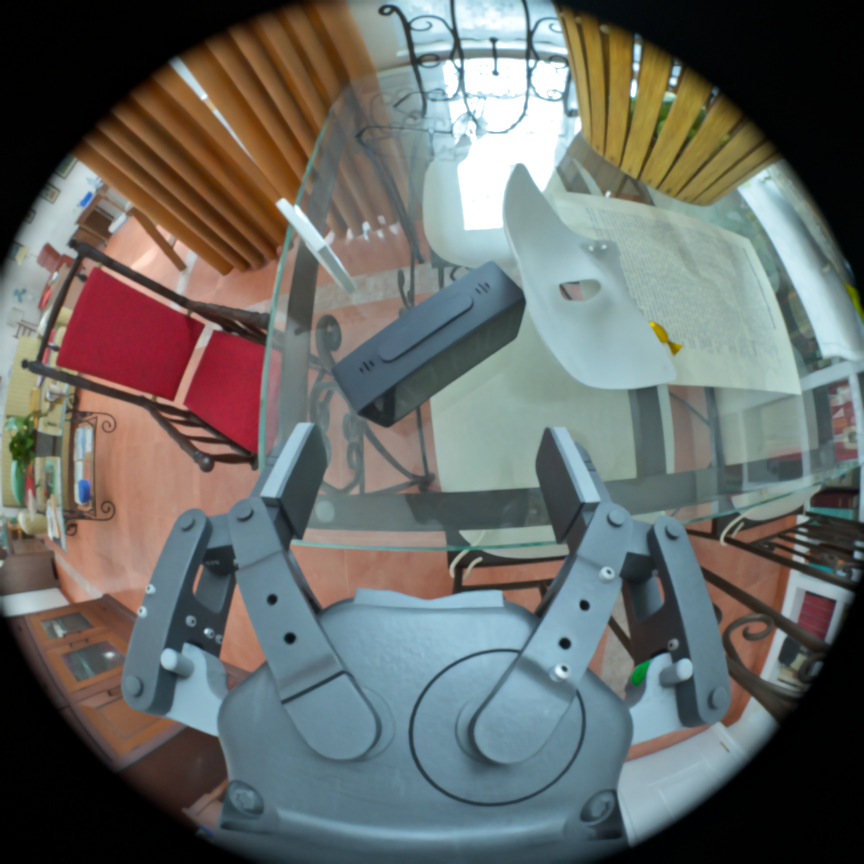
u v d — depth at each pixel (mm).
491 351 209
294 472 87
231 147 537
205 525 67
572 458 89
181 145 453
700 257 190
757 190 166
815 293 142
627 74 81
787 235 154
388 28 273
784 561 223
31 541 1497
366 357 165
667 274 197
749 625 649
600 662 794
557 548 420
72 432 1556
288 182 770
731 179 119
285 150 603
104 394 520
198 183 608
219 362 747
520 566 892
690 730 610
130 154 330
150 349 608
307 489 97
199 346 1223
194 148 467
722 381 180
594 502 76
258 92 359
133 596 1201
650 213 204
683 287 193
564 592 51
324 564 999
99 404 1436
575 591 50
